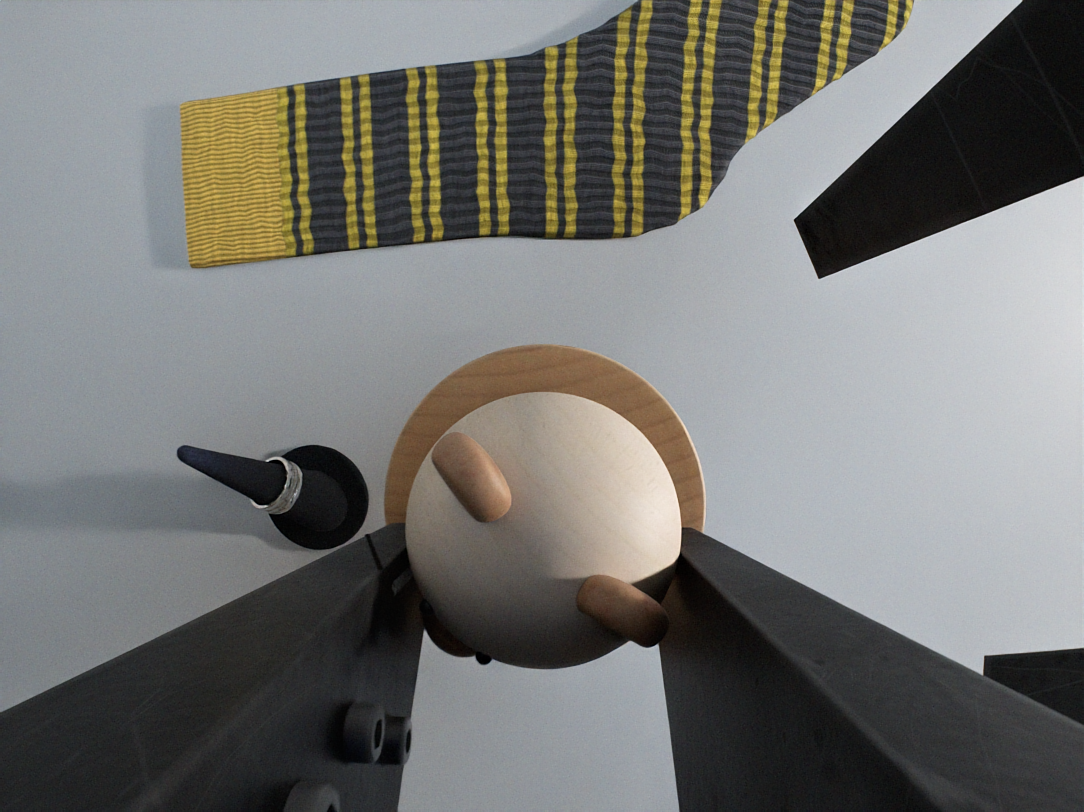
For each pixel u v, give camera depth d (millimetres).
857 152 234
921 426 247
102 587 266
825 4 224
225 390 253
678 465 122
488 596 69
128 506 261
